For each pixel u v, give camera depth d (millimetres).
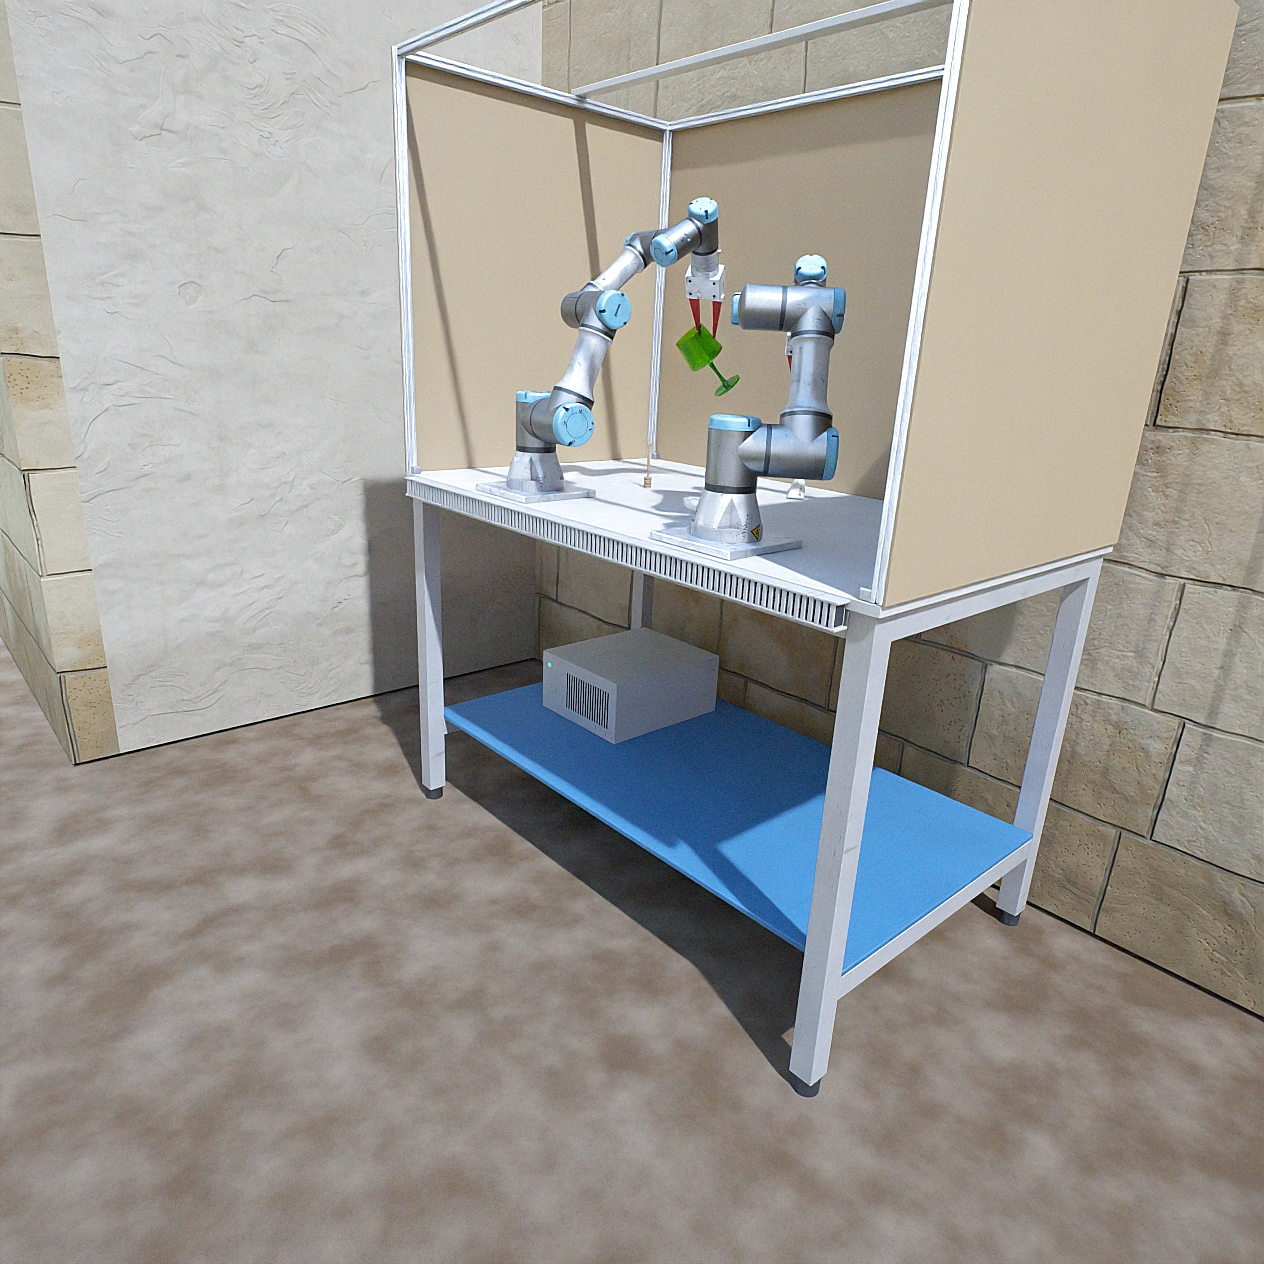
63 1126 1385
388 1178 1327
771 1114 1474
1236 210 1546
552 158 2196
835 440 1443
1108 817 1901
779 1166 1380
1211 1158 1434
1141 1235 1300
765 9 2189
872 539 1648
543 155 2178
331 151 2500
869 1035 1657
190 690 2643
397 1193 1305
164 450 2421
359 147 2548
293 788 2438
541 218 2221
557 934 1894
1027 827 1922
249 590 2681
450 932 1883
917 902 1651
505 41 2752
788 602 1288
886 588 1194
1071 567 1651
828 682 2412
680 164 2399
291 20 2347
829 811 1352
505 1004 1687
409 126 1941
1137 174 1361
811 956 1435
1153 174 1399
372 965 1772
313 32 2389
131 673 2520
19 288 2117
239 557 2634
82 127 2115
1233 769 1704
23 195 2076
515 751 2172
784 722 2560
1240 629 1653
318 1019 1626
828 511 1921
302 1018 1627
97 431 2304
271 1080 1489
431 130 1976
